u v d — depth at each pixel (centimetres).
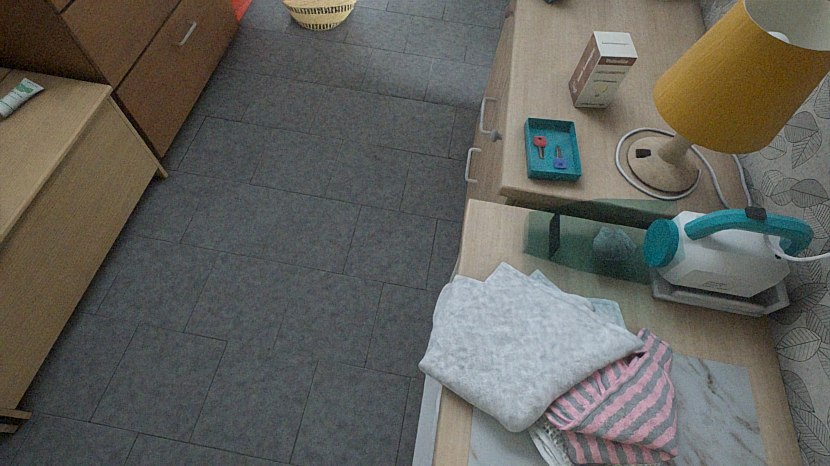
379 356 137.6
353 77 198.8
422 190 169.8
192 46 167.6
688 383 58.9
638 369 51.7
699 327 63.0
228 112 184.8
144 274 147.3
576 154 73.2
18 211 106.7
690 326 63.0
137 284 145.5
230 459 121.8
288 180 169.0
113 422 125.0
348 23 217.4
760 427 56.7
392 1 227.9
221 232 156.5
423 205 166.4
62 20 112.5
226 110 185.3
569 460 50.6
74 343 135.2
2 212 105.8
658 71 86.9
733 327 63.2
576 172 72.5
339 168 173.1
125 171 144.1
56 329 127.9
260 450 123.2
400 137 182.4
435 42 213.6
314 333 140.2
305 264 151.9
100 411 126.2
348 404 130.2
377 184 170.2
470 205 71.4
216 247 153.5
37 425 123.7
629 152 75.0
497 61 137.0
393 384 133.7
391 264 153.6
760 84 51.5
